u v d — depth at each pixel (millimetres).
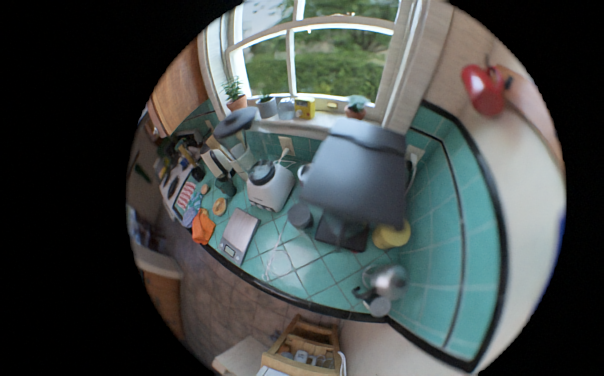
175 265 637
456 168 272
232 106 362
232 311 763
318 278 415
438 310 174
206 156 379
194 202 432
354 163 252
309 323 824
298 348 465
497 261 99
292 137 521
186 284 642
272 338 707
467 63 113
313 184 220
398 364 142
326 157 252
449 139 312
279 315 899
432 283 240
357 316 352
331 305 371
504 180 122
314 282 407
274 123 440
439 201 328
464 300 128
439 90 230
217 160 400
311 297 378
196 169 499
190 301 527
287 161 639
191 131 472
